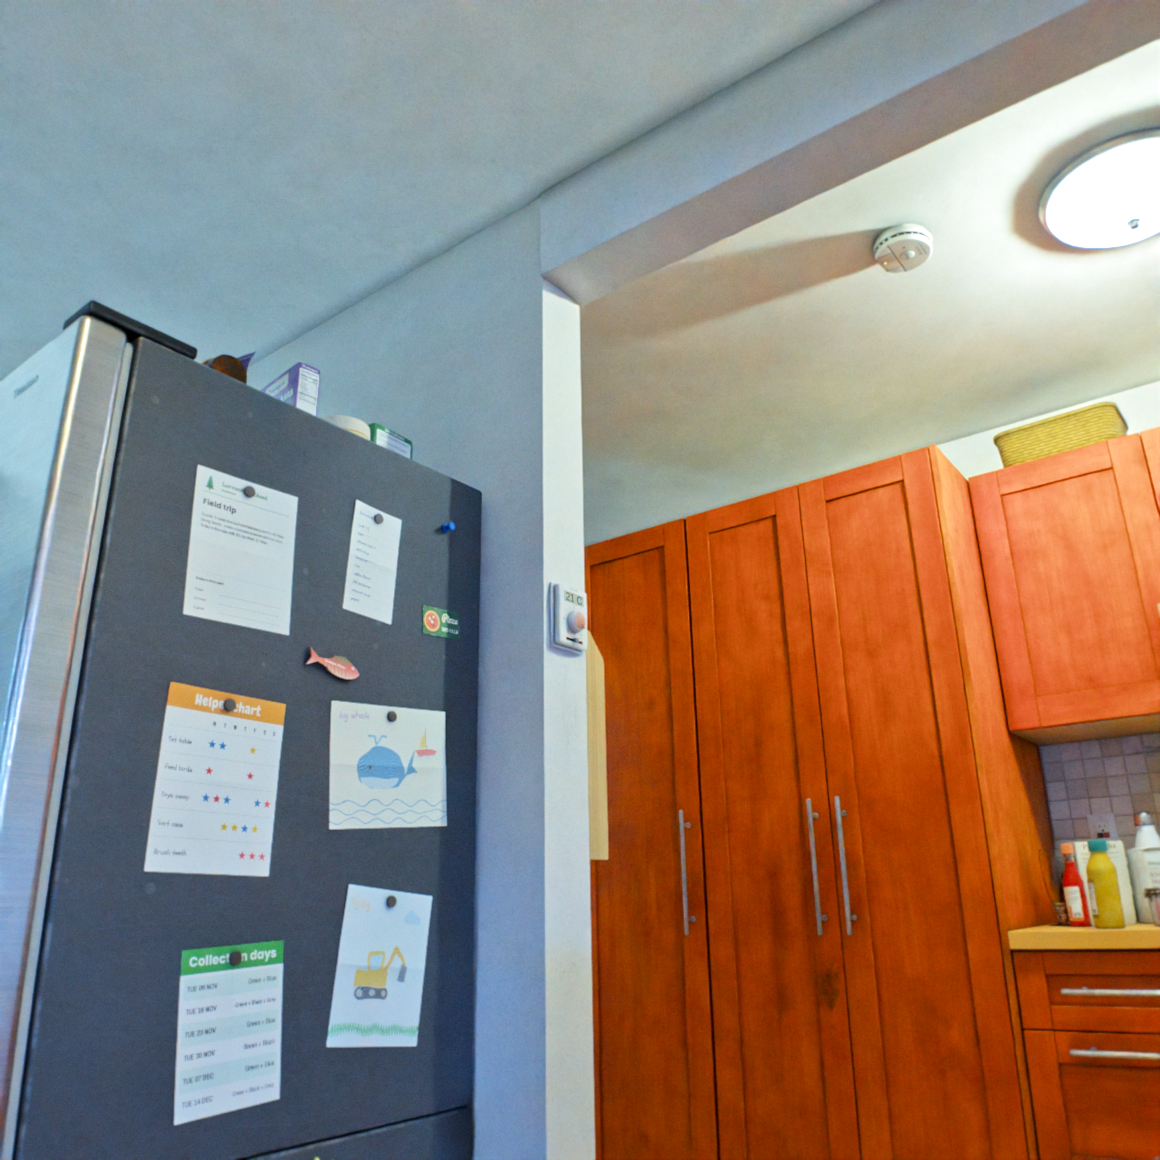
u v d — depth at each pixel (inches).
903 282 89.41
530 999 58.07
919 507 96.00
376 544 61.86
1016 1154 76.10
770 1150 88.83
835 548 100.99
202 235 81.14
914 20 58.41
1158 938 73.26
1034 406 112.76
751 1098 91.30
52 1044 40.00
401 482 64.99
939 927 84.81
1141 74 66.07
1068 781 102.64
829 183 65.25
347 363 89.38
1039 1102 75.78
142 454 49.73
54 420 47.25
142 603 47.95
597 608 119.28
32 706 42.53
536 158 73.61
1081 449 97.65
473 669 66.71
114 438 48.96
